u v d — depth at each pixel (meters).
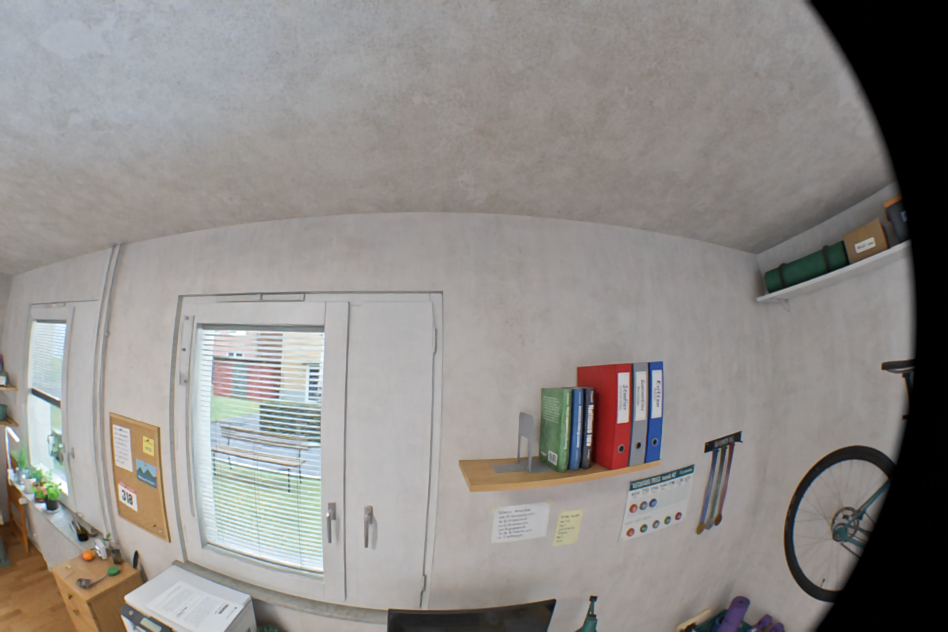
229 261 1.124
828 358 0.380
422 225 1.066
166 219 1.044
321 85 0.520
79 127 0.445
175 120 0.546
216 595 0.708
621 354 0.910
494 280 1.006
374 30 0.389
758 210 0.569
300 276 1.078
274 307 1.085
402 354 1.010
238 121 0.598
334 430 0.987
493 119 0.598
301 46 0.415
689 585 0.628
